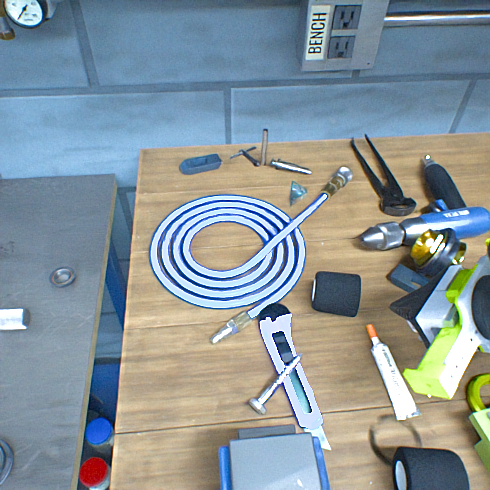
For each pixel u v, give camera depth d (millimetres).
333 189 654
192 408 449
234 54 652
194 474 408
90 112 697
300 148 749
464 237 598
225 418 442
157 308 529
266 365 482
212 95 698
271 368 479
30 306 587
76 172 779
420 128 785
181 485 401
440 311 382
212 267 572
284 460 326
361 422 442
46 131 714
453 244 528
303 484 315
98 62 640
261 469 321
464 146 761
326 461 417
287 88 701
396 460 397
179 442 426
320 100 723
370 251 595
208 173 701
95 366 1204
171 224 611
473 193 679
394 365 469
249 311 513
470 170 717
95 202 724
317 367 481
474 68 709
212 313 525
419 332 402
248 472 320
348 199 665
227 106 716
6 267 630
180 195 665
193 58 650
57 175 780
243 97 705
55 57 628
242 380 470
